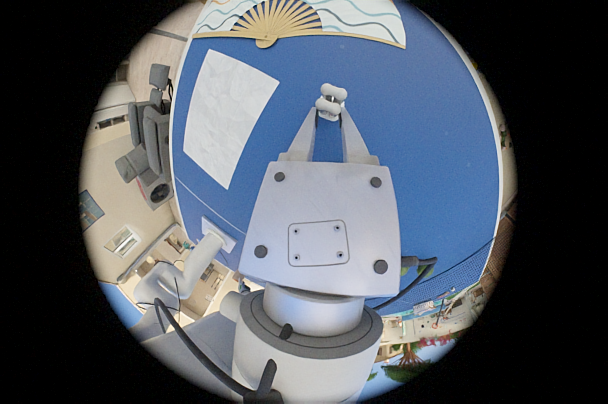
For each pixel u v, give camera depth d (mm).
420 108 124
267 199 63
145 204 1552
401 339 4724
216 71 158
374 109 152
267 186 67
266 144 227
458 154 128
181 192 414
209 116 215
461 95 74
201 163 294
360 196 55
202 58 139
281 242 51
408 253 297
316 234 50
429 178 176
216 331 54
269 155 239
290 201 60
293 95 170
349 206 53
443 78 77
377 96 140
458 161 134
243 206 340
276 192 64
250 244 53
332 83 147
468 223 179
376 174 58
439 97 99
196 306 3339
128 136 727
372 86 134
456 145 123
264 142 226
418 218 227
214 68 154
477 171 118
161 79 450
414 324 4983
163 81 473
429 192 189
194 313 2986
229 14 79
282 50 129
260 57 139
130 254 1268
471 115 80
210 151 265
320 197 58
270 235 54
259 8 76
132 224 1281
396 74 110
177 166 334
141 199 1407
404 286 439
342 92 82
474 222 169
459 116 95
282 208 59
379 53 100
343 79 140
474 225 172
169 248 4192
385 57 100
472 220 170
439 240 241
